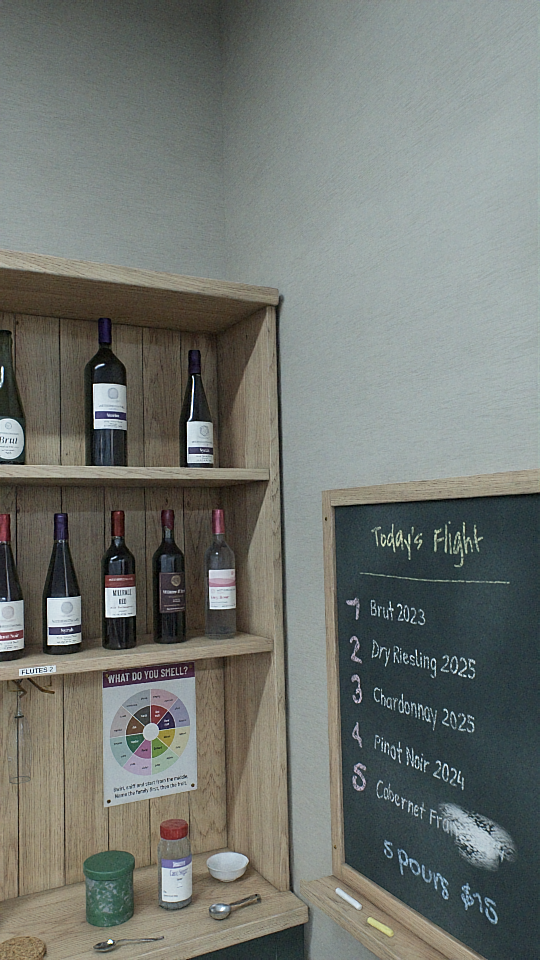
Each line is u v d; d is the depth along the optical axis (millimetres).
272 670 1724
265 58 1847
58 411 1798
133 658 1564
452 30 1256
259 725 1780
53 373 1798
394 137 1393
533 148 1102
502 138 1156
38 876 1716
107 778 1800
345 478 1533
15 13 1823
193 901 1655
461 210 1236
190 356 1813
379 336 1432
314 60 1644
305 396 1673
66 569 1599
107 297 1664
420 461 1325
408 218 1357
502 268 1155
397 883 1355
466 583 1202
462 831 1206
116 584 1628
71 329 1824
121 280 1573
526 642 1092
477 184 1203
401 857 1345
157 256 1958
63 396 1806
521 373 1121
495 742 1145
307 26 1671
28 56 1832
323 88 1611
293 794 1715
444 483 1234
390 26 1405
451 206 1257
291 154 1732
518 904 1104
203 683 1929
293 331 1721
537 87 1096
